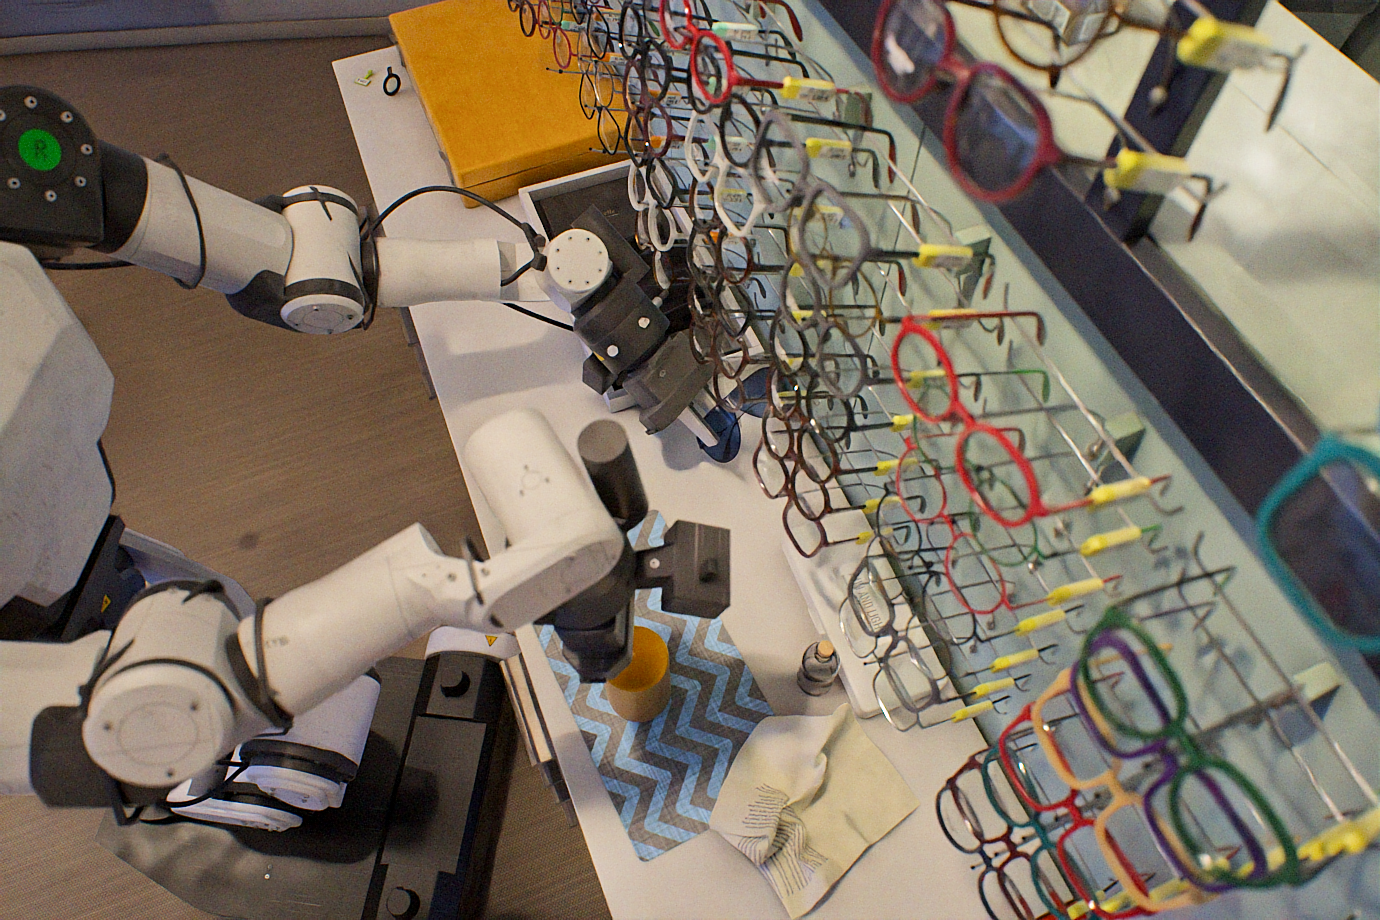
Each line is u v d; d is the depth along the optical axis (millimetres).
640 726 970
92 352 679
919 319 506
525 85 1434
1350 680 483
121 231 740
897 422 716
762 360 896
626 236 1324
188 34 2873
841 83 800
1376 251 565
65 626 791
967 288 722
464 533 1954
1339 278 552
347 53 2859
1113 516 640
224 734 526
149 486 2015
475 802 1485
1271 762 563
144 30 2851
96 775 514
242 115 2701
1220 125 629
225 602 612
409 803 1476
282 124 2675
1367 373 512
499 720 1572
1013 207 591
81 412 680
